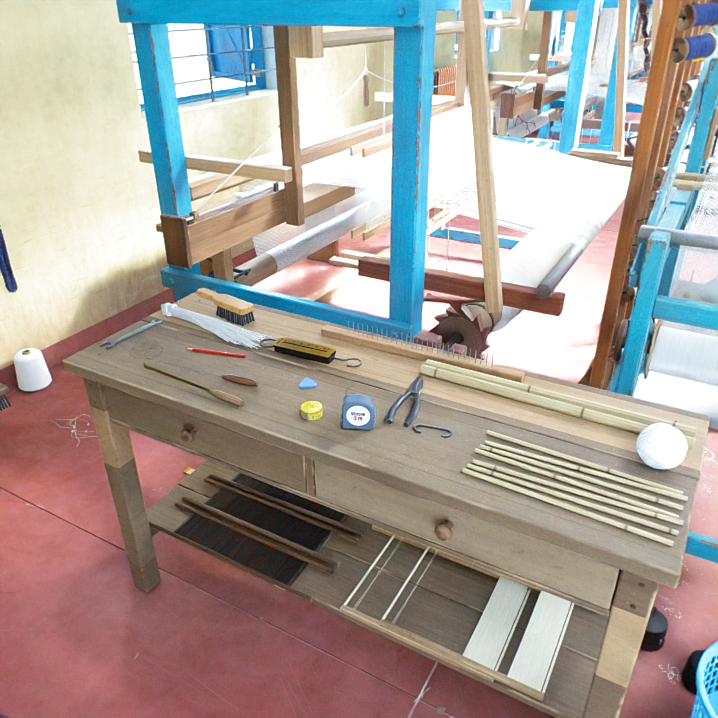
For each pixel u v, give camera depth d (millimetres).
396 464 1134
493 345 3098
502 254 4192
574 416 1260
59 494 2184
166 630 1711
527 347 3079
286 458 1274
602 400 1309
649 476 1101
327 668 1611
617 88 3273
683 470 1115
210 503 1805
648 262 1427
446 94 5788
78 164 2819
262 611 1762
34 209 2688
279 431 1223
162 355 1486
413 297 2006
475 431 1219
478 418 1256
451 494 1065
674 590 1816
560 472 1106
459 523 1120
